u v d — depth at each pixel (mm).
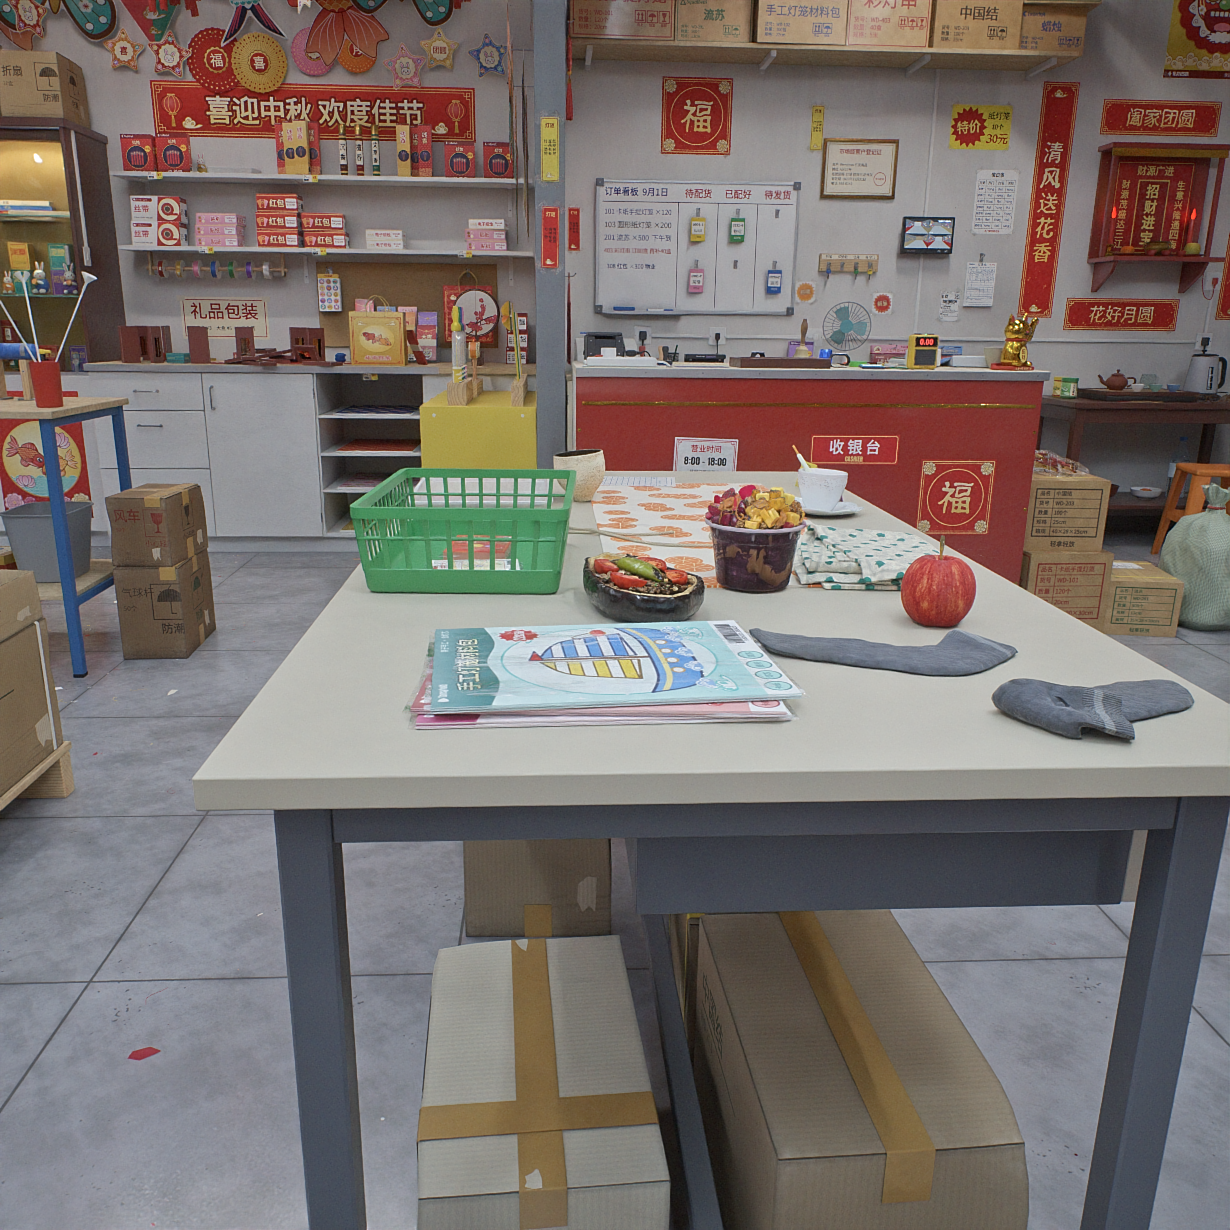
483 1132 1103
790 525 1150
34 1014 1623
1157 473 5574
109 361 4796
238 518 4770
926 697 856
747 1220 1101
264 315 5097
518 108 4911
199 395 4611
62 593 3107
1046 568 3610
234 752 732
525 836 765
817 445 3430
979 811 781
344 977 801
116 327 4959
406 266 5062
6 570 2236
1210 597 3688
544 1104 1144
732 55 4751
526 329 4974
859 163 5054
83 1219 1255
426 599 1140
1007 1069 1527
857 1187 990
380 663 926
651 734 773
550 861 1802
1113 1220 891
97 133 4736
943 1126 1015
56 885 1992
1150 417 4985
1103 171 5120
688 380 3350
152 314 5071
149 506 3201
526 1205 1036
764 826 774
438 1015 1291
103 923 1868
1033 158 5101
